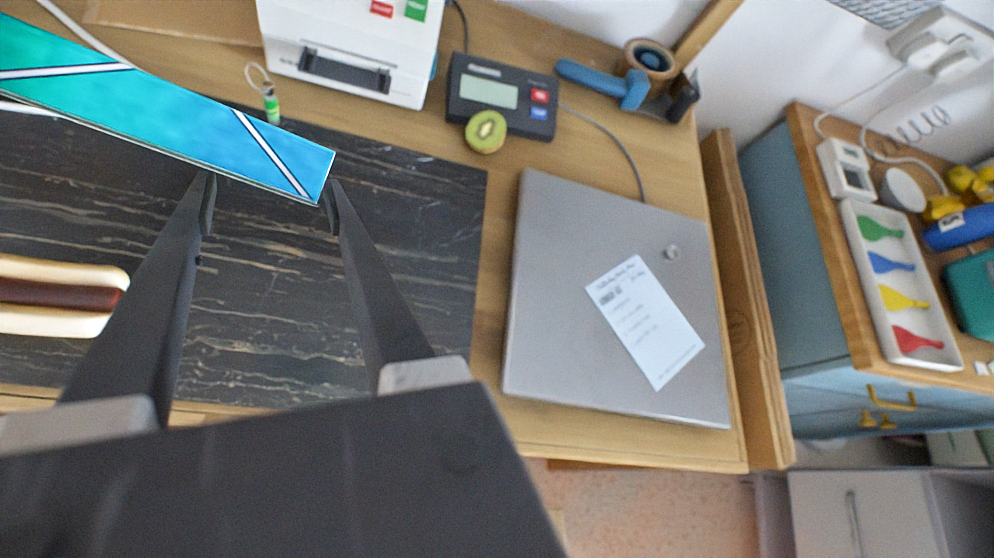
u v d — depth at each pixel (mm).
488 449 66
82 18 513
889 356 714
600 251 592
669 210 717
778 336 883
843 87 922
